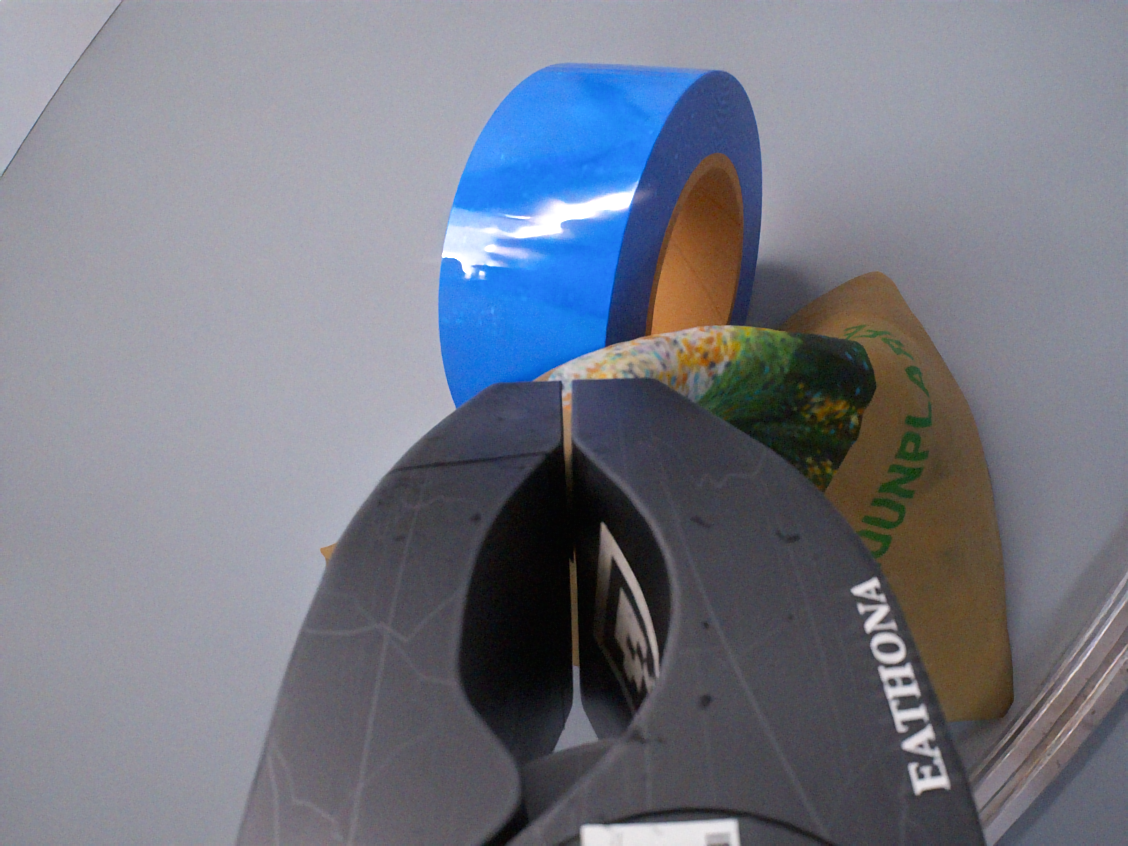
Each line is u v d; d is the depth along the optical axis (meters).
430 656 0.064
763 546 0.074
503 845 0.053
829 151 0.270
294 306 0.369
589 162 0.155
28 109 0.610
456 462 0.093
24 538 0.440
